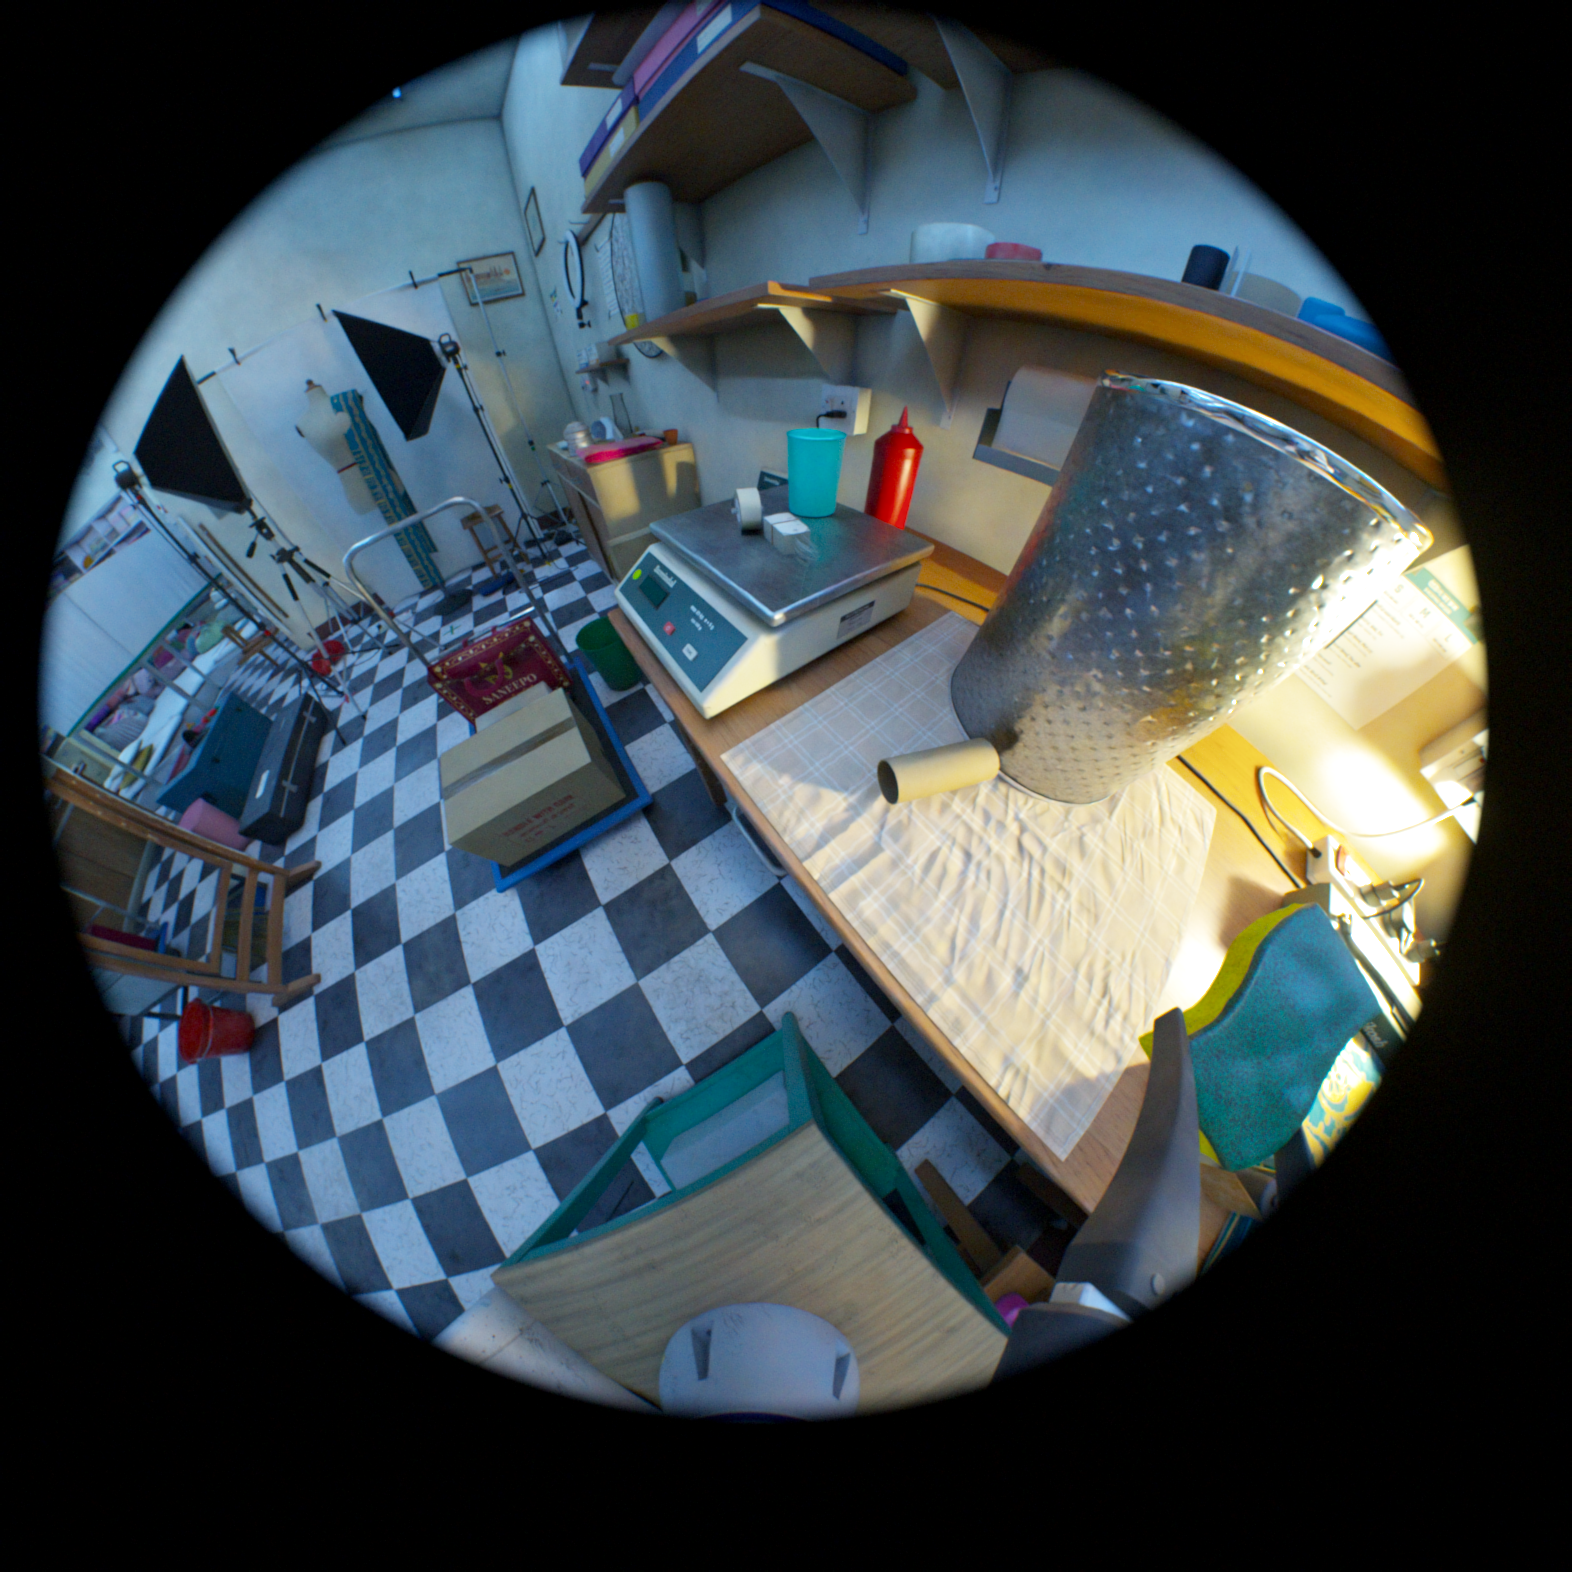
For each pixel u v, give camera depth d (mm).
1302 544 69
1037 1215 343
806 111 175
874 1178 407
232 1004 483
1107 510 146
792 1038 523
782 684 383
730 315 474
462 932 823
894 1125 548
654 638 376
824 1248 157
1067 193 153
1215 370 174
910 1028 688
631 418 1480
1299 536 69
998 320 327
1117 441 127
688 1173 377
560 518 2527
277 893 717
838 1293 124
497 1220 353
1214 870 214
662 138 239
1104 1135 116
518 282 1353
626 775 1023
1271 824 226
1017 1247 186
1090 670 189
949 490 562
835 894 247
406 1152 408
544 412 2081
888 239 339
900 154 222
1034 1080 152
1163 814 258
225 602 2240
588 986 764
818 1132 234
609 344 706
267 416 854
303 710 1230
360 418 1027
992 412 342
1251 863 208
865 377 547
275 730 1114
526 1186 428
